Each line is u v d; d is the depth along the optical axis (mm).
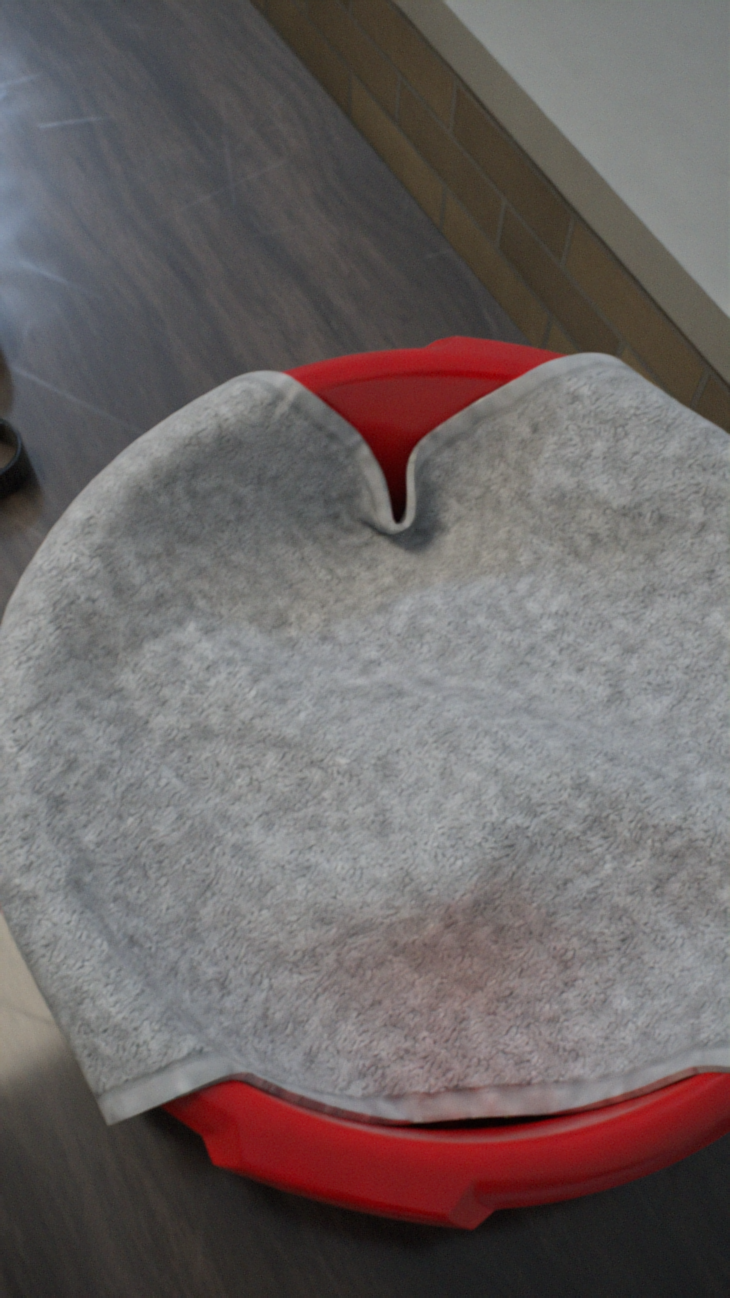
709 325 1134
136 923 531
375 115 1607
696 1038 501
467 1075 552
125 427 782
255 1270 571
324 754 580
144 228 857
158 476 599
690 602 616
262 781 582
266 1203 584
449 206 1538
